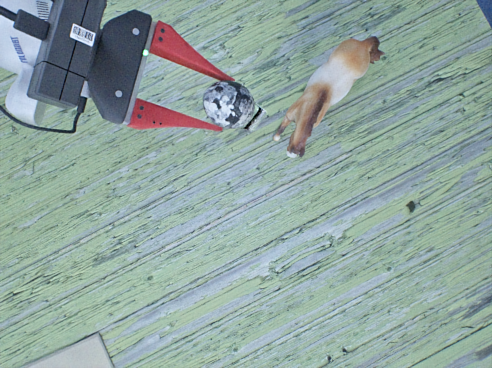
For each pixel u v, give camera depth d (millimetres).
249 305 523
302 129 382
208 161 531
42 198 527
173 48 325
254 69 536
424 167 532
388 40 539
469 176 532
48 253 524
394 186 531
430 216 530
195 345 521
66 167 529
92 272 524
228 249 526
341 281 525
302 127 383
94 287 523
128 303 522
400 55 538
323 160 532
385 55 538
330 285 525
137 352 520
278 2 540
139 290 523
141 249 525
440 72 538
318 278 525
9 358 518
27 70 264
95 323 521
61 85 214
